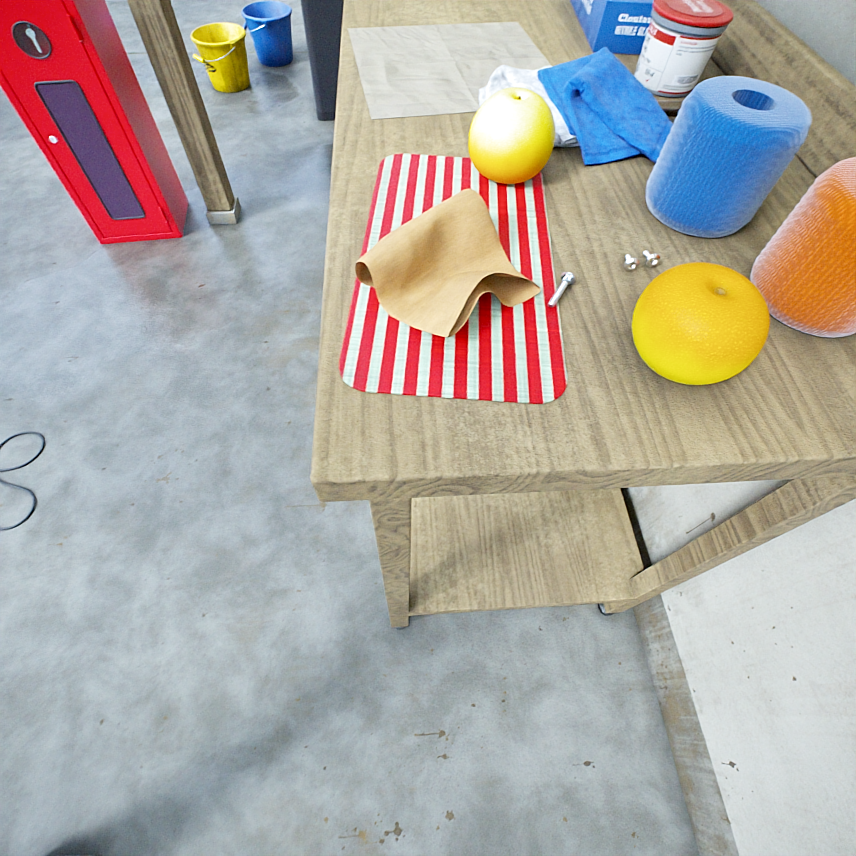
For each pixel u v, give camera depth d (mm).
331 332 409
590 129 554
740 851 785
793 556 664
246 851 885
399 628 1091
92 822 898
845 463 368
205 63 2310
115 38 1413
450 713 1015
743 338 324
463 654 1077
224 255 1758
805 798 651
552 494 1074
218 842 890
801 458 358
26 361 1475
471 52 712
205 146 1607
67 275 1681
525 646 1089
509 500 1063
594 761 977
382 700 1024
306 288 1679
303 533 1214
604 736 1000
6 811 901
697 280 338
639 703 1035
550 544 1013
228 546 1190
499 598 951
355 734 990
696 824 907
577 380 389
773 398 386
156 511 1232
